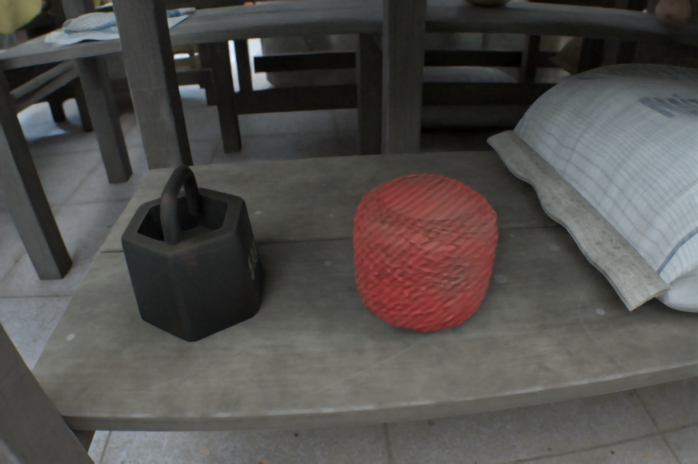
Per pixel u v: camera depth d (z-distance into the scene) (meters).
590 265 0.420
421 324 0.337
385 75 0.739
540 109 0.531
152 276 0.333
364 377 0.323
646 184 0.354
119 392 0.312
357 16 0.771
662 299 0.332
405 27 0.676
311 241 0.478
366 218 0.330
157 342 0.355
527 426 0.597
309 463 0.569
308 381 0.322
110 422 0.300
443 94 1.338
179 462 0.568
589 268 0.416
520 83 1.333
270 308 0.388
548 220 0.491
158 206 0.376
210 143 1.504
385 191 0.344
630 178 0.372
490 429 0.599
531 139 0.539
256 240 0.475
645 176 0.357
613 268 0.348
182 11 0.915
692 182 0.316
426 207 0.323
